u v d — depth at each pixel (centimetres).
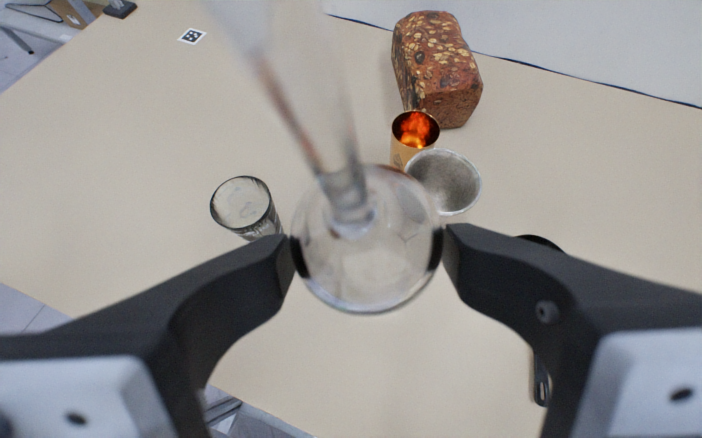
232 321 8.2
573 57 63.1
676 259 48.0
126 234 49.0
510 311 8.0
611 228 50.3
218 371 40.4
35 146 56.6
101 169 54.4
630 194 53.2
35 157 55.5
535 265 7.0
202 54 68.4
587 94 64.0
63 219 50.0
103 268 46.4
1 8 195.8
